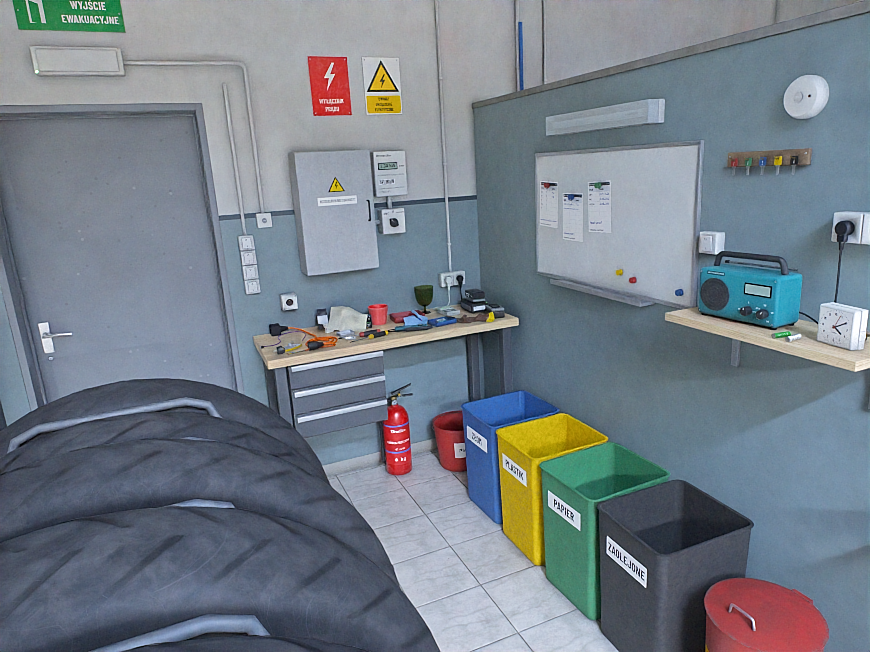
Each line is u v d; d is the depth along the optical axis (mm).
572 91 2564
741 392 2000
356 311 3145
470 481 3106
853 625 1761
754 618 1683
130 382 878
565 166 2666
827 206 1645
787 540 1923
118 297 3000
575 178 2614
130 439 709
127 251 2975
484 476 2942
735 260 1943
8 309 2691
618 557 2025
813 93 1595
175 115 2911
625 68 2249
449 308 3370
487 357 3693
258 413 930
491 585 2502
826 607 1833
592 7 3553
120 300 3007
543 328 3059
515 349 3357
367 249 3134
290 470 668
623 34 3676
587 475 2538
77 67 2562
